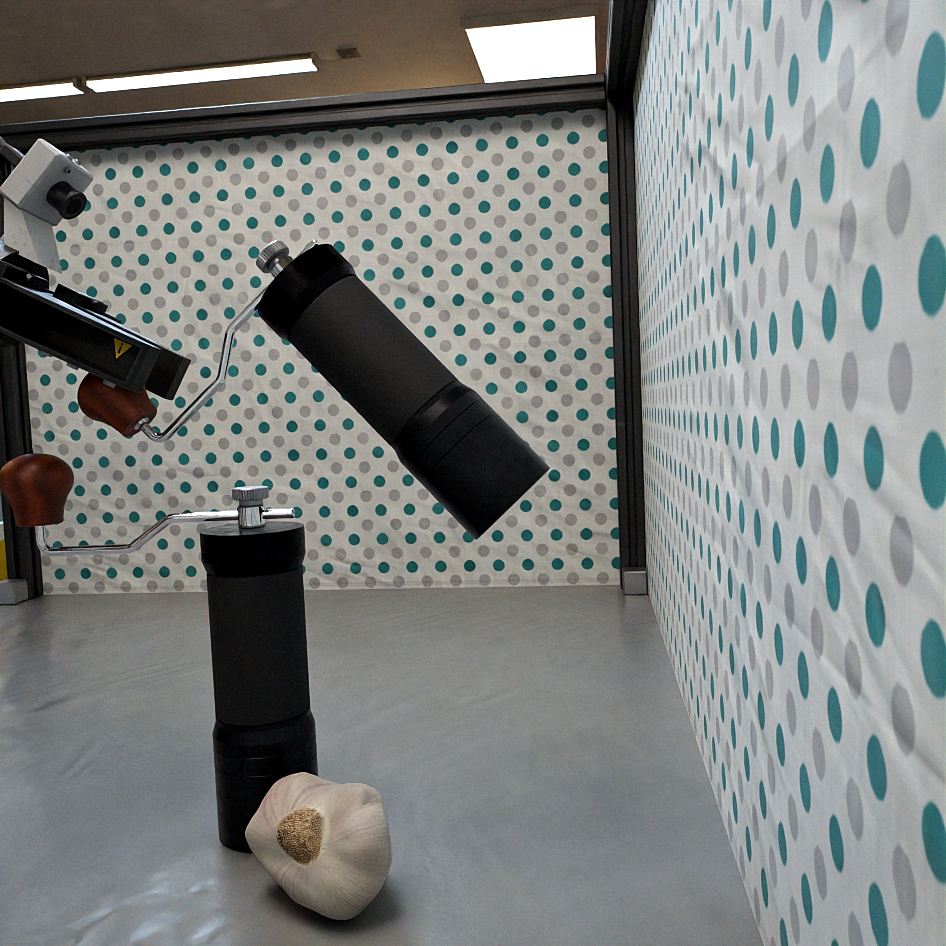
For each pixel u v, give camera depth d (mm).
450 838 465
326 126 1076
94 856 462
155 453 1145
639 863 432
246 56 4345
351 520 1120
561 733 606
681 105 551
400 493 1110
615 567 1085
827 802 255
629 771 540
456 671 758
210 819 499
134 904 414
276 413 1122
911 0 172
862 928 225
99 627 976
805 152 255
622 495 1048
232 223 1110
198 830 486
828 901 257
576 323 1069
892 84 184
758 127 320
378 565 1121
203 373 1129
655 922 383
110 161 1123
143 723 661
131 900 418
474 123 1066
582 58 4438
